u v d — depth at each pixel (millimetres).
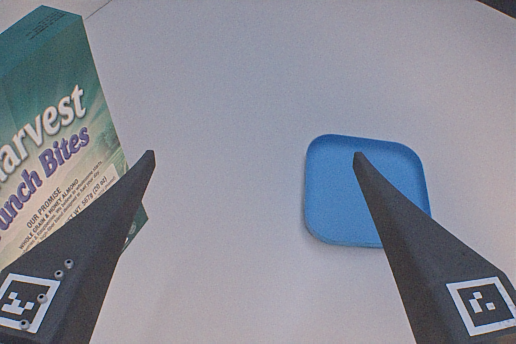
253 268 437
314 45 715
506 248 461
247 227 470
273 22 759
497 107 652
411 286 98
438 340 77
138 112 580
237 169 523
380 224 129
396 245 112
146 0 805
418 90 656
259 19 763
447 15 871
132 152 531
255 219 478
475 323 73
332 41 729
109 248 110
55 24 221
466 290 83
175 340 377
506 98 674
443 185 525
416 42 761
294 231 470
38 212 268
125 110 582
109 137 323
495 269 90
